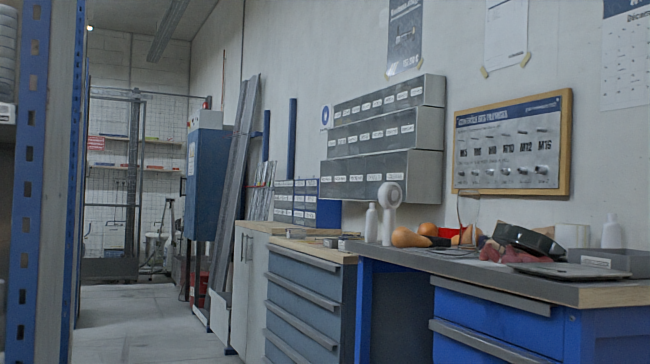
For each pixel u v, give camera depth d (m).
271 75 4.364
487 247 1.358
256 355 2.996
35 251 0.777
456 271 1.351
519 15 1.809
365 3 2.871
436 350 1.489
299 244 2.403
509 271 1.213
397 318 2.070
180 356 3.521
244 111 4.677
